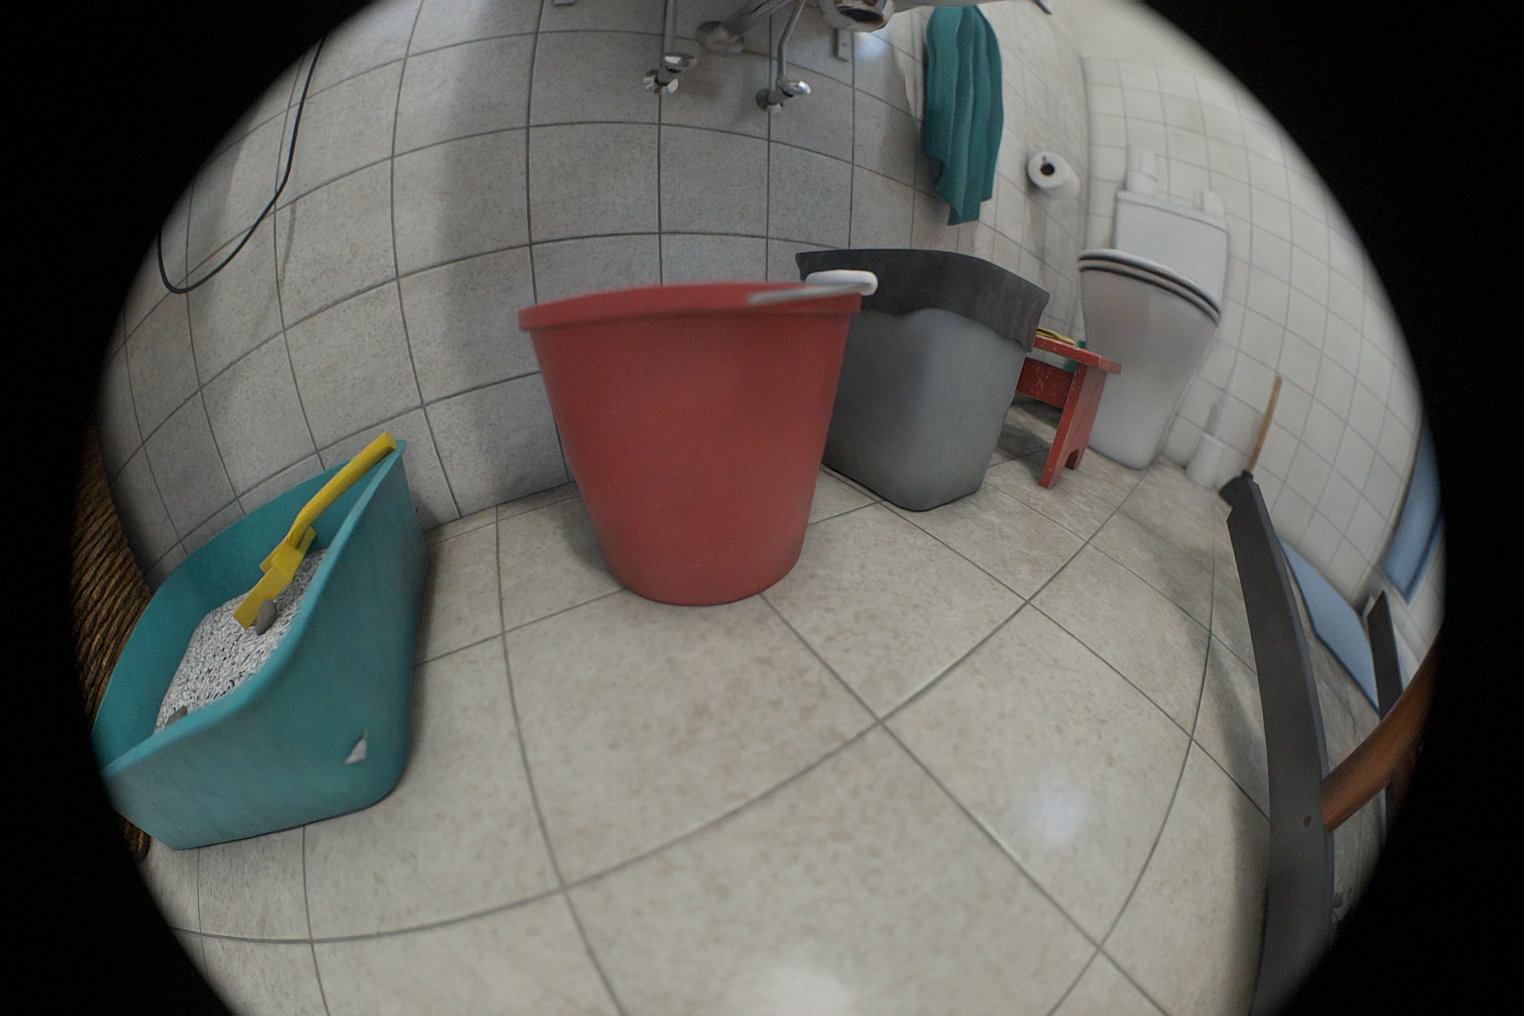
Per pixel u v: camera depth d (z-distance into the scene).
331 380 0.235
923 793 0.187
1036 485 0.513
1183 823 0.130
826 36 0.214
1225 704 0.189
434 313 0.275
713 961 0.122
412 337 0.274
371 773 0.142
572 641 0.271
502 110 0.167
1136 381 0.543
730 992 0.110
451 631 0.271
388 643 0.199
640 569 0.283
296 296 0.156
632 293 0.146
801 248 0.446
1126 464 0.662
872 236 0.479
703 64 0.216
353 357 0.241
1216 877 0.088
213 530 0.177
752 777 0.199
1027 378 0.492
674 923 0.135
